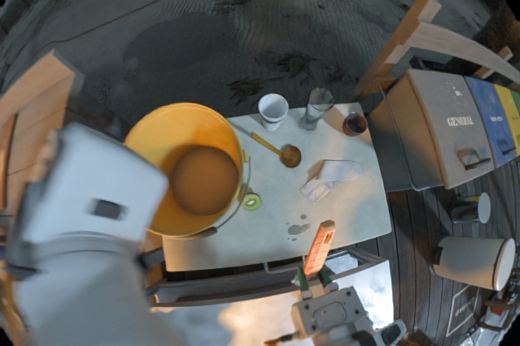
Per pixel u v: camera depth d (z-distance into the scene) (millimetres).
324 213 574
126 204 95
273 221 574
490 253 522
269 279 881
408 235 1035
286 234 565
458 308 858
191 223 439
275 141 624
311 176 599
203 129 482
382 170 734
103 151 77
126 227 99
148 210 111
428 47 405
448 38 345
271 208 582
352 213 572
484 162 352
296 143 622
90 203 76
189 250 560
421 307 913
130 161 92
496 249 491
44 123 317
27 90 296
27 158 300
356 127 610
